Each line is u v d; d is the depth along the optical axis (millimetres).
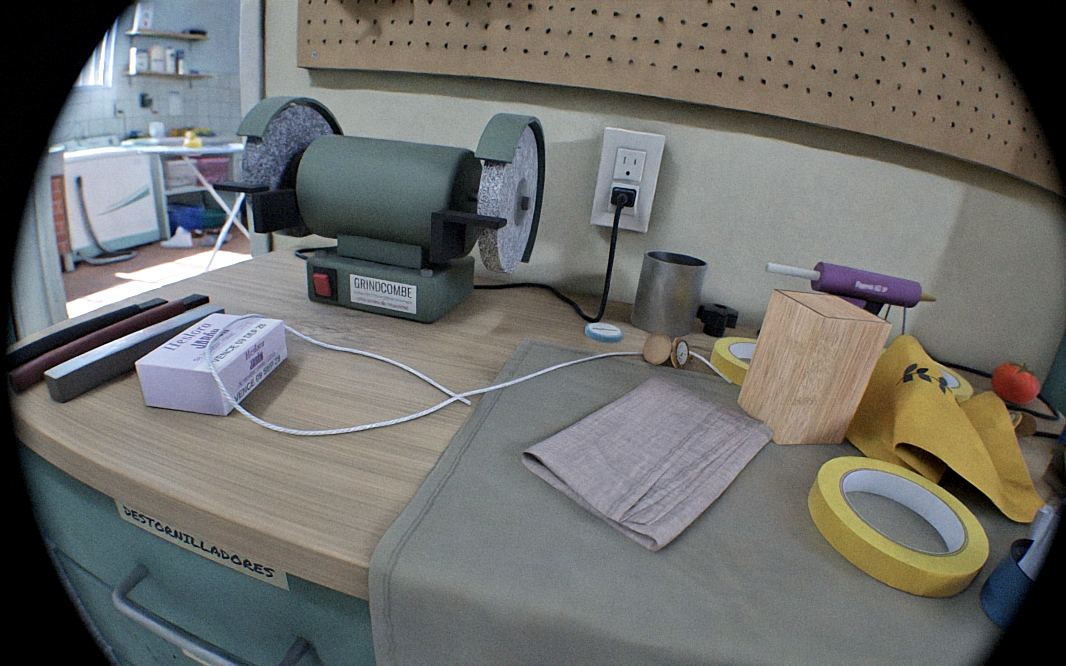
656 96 531
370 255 496
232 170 4310
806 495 299
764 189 564
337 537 225
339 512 241
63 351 313
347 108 629
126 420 277
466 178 472
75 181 2787
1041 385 568
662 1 491
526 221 528
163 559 299
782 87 499
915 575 222
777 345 358
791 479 314
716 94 517
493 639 210
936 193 520
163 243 3560
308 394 339
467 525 243
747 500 290
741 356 511
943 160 504
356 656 286
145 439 264
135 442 260
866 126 494
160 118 3787
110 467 238
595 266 643
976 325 564
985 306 552
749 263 601
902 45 453
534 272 664
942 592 221
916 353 386
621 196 512
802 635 199
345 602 263
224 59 4295
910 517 286
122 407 288
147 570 313
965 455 301
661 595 214
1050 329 538
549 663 208
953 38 434
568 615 200
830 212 557
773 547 254
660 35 505
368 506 248
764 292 610
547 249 648
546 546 236
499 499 265
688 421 354
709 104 522
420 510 248
